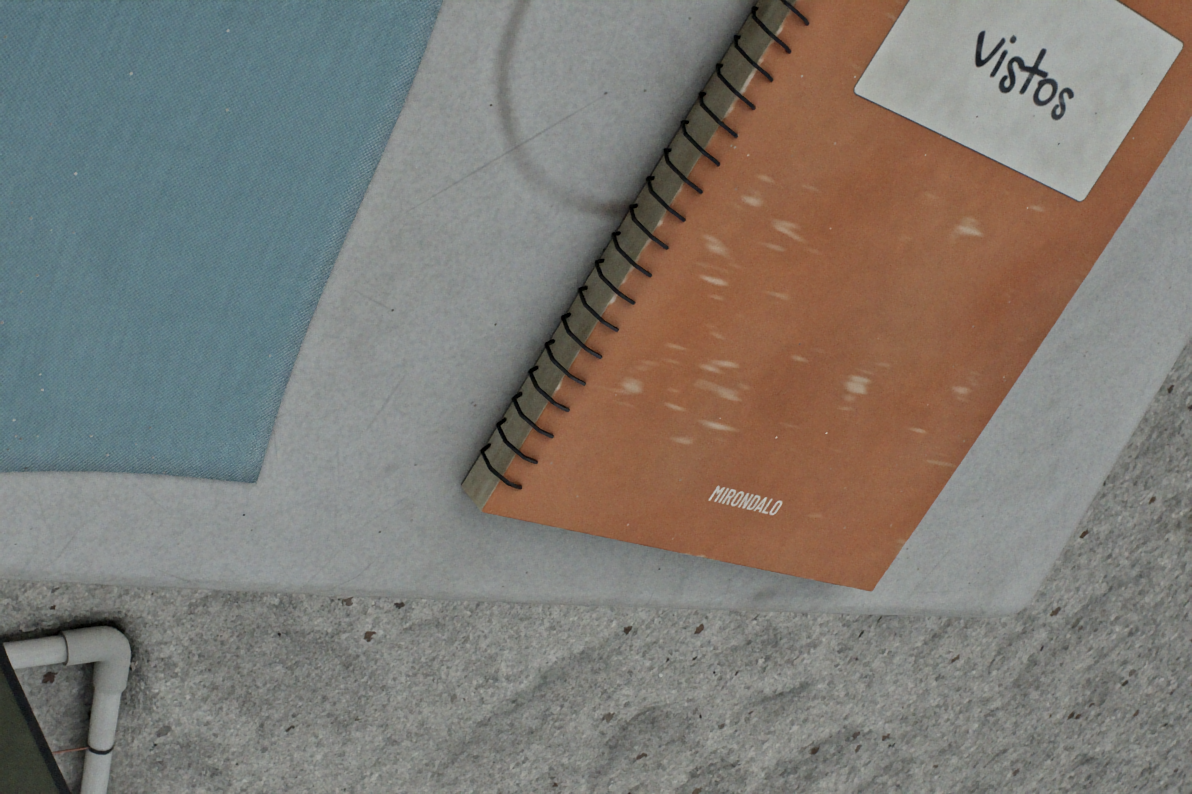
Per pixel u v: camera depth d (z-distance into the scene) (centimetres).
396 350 46.6
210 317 43.3
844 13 46.1
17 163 38.9
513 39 43.3
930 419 56.1
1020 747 226.9
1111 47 51.4
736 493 53.7
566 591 54.3
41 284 40.7
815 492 55.3
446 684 171.2
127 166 40.2
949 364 55.2
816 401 53.2
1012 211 53.0
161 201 41.1
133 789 159.4
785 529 55.6
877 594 61.5
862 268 51.2
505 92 44.0
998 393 57.0
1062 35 50.2
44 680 148.4
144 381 43.3
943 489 60.2
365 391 46.8
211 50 39.7
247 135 41.2
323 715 165.7
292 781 168.4
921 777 219.3
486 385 48.6
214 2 39.1
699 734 193.6
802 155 48.0
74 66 38.4
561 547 53.1
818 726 203.2
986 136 50.8
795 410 53.0
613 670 181.4
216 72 40.0
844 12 46.1
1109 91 52.3
